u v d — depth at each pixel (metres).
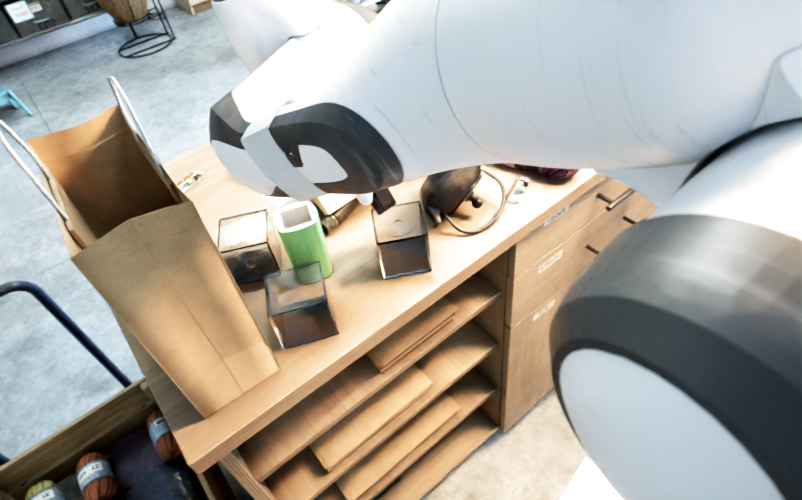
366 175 0.280
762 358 0.097
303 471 0.995
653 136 0.158
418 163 0.270
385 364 0.894
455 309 0.959
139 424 1.356
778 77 0.139
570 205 0.950
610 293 0.125
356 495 1.112
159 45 3.898
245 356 0.642
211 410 0.651
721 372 0.101
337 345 0.708
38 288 1.046
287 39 0.438
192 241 0.508
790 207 0.117
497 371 1.238
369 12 0.431
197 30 4.025
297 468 1.000
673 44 0.137
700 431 0.105
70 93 3.480
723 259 0.111
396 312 0.737
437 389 1.085
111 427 1.310
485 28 0.181
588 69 0.154
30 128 3.191
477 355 1.131
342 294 0.772
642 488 0.122
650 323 0.113
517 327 1.092
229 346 0.623
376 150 0.263
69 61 3.877
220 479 1.281
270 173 0.354
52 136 0.604
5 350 1.951
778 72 0.139
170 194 0.740
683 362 0.106
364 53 0.251
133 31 4.025
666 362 0.109
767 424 0.096
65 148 0.619
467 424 1.441
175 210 0.479
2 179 2.810
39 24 3.615
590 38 0.150
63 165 0.631
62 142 0.613
